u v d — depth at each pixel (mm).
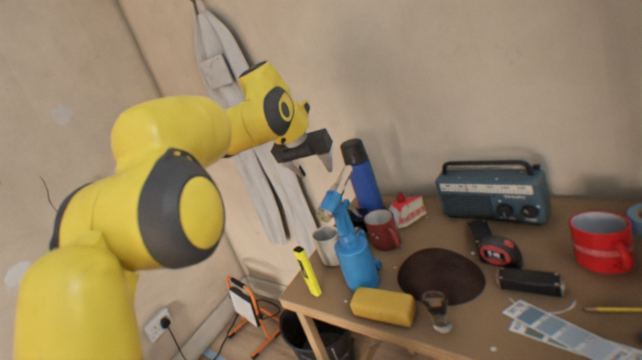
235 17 1346
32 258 1469
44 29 1558
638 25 699
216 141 461
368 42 1061
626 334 588
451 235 946
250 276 2196
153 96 1891
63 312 274
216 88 1502
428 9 921
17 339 283
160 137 390
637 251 701
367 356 1221
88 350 272
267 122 640
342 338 1411
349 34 1088
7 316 1399
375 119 1162
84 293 283
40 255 1489
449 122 1015
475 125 974
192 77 1679
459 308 753
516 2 802
